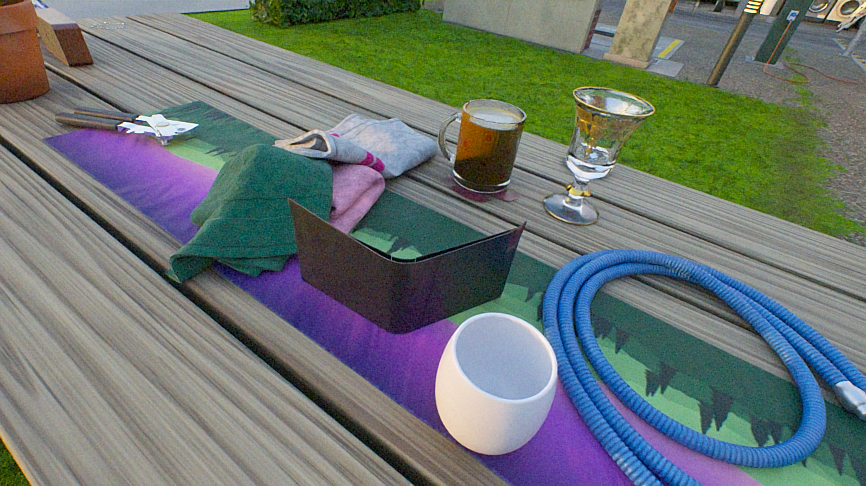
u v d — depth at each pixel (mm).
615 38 4435
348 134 591
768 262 474
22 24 556
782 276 451
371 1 5025
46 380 272
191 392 276
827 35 8627
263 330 323
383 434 268
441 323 346
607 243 466
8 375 272
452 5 5243
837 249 507
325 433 263
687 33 6794
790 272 465
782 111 3613
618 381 303
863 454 291
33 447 240
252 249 364
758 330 372
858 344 379
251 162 375
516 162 608
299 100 714
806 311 408
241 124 612
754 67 5104
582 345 336
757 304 389
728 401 314
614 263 414
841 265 480
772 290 429
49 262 355
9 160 473
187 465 241
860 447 295
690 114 3305
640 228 499
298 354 309
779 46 5161
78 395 266
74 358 287
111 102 638
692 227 513
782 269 468
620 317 374
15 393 263
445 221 466
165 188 461
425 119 704
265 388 284
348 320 339
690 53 5406
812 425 291
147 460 240
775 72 4989
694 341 360
